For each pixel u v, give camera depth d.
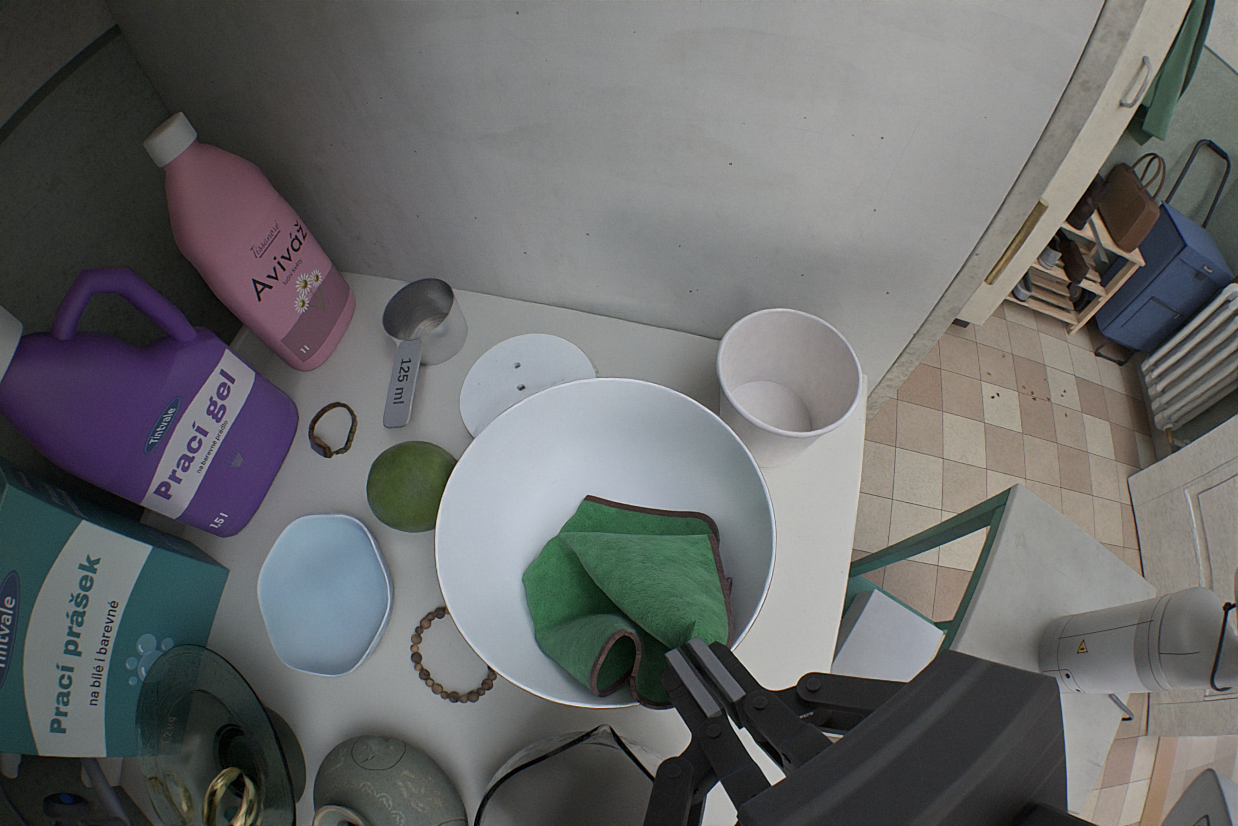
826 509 0.311
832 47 0.162
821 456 0.329
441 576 0.224
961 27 0.129
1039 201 0.184
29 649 0.105
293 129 0.276
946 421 1.291
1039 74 0.128
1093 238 1.042
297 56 0.214
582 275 0.361
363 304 0.422
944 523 0.606
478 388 0.361
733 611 0.231
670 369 0.369
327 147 0.290
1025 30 0.116
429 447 0.293
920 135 0.183
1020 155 0.166
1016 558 0.410
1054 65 0.121
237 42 0.201
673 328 0.390
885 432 1.287
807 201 0.243
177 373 0.228
